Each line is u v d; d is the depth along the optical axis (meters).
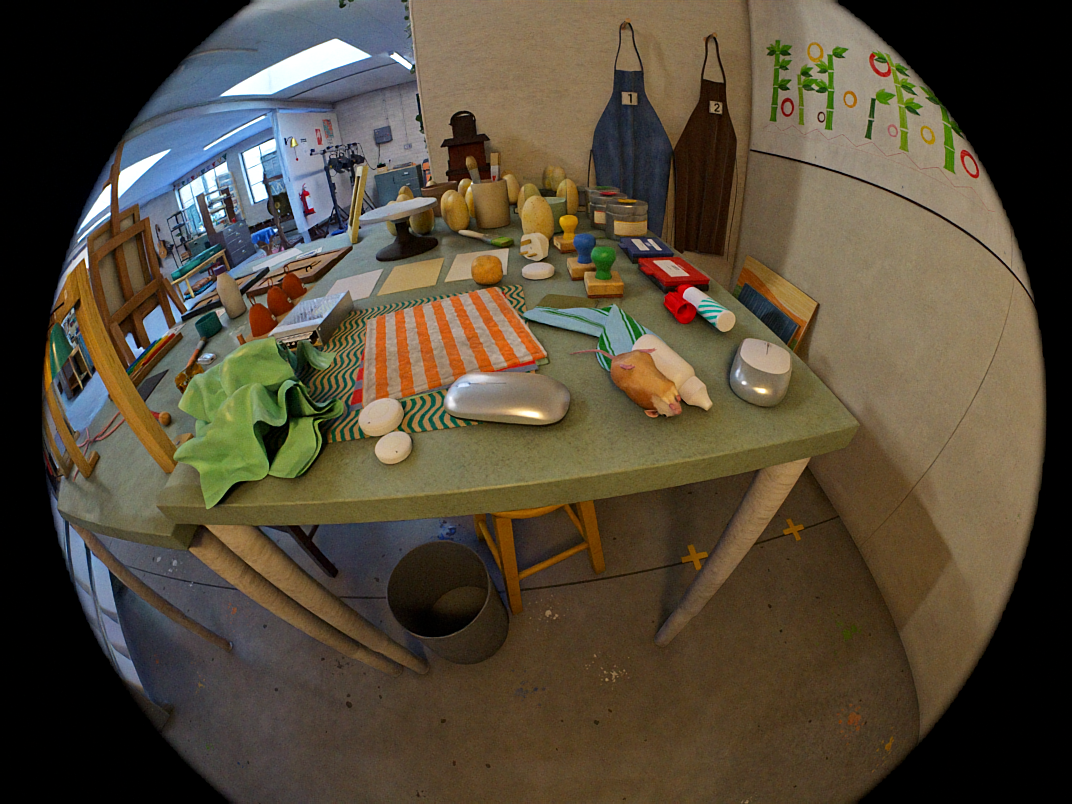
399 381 0.372
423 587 0.935
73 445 0.297
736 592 0.963
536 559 1.120
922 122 0.387
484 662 0.878
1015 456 0.352
